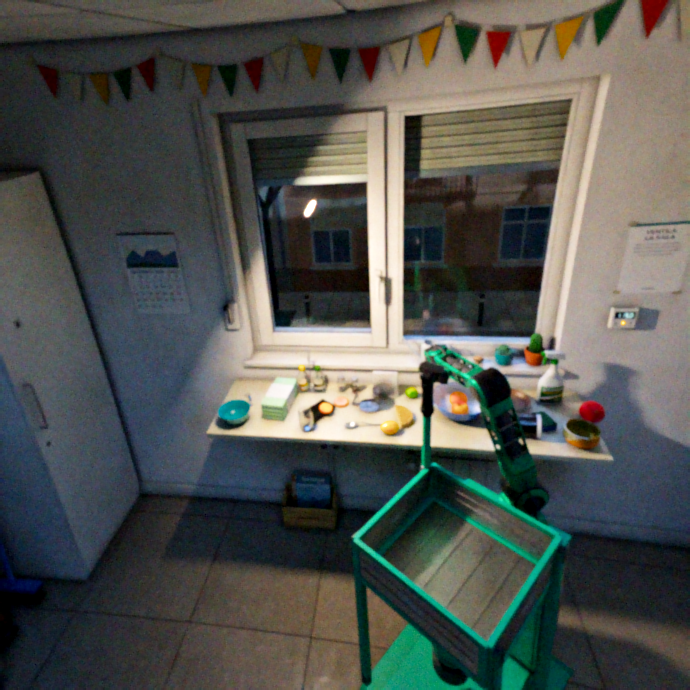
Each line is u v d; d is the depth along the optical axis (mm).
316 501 2922
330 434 2243
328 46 1920
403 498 1795
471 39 1824
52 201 2429
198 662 2329
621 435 2453
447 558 1723
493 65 1856
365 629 1845
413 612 1519
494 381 1581
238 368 2689
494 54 1827
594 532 2729
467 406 2236
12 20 1435
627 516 2660
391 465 2803
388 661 2121
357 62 1926
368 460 2817
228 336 2605
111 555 2873
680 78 1791
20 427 2307
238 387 2645
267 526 2934
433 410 1755
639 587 2492
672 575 2540
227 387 2762
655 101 1829
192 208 2315
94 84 2132
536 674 1860
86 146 2273
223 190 2255
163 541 2916
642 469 2518
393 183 2198
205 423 2912
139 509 3146
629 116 1860
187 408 2883
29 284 2273
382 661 2122
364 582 1671
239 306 2510
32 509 2557
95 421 2742
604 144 1911
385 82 1939
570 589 2494
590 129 1977
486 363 2433
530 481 1715
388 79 1932
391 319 2501
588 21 1760
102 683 2305
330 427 2286
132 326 2685
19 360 2221
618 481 2574
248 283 2554
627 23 1747
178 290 2525
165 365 2768
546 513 2751
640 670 2195
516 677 1982
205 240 2377
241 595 2580
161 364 2770
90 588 2711
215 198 2272
